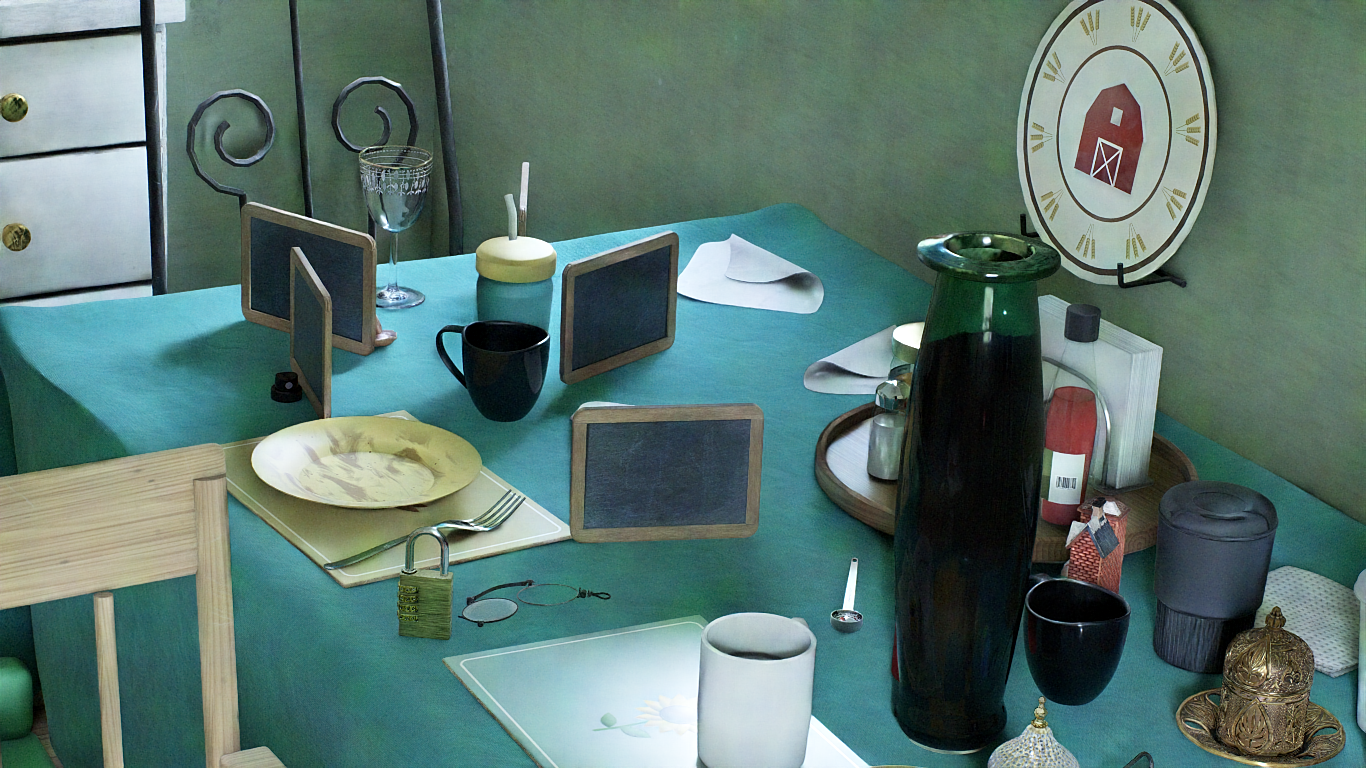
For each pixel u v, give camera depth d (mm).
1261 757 2280
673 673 2376
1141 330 3170
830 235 3339
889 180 3524
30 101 3506
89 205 3587
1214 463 2814
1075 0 3156
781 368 2997
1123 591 2571
